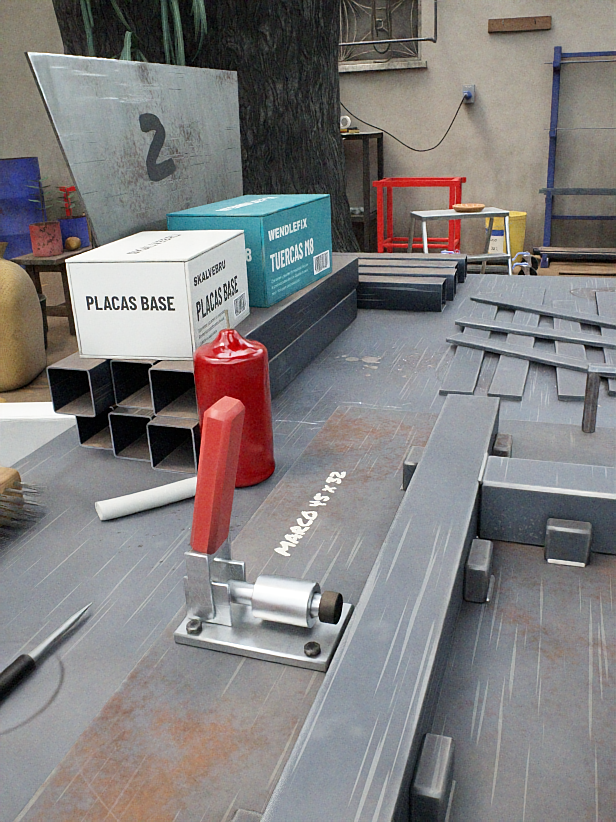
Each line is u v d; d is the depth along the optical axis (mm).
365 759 239
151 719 310
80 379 587
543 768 277
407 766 239
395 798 225
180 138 767
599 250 5360
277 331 669
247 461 508
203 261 545
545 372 715
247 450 505
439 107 5565
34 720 318
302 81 2622
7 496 464
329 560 419
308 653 335
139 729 305
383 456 543
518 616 364
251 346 497
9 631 377
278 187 2635
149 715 312
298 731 301
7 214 5962
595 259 5502
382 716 257
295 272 733
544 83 5277
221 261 584
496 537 427
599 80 5157
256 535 447
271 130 2563
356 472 521
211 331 569
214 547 346
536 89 5309
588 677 322
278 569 412
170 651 351
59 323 4340
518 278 1118
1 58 6558
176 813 266
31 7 6293
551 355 732
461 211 3617
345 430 591
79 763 289
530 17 5133
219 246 578
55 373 556
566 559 403
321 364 766
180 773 283
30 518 479
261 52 2457
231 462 334
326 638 346
